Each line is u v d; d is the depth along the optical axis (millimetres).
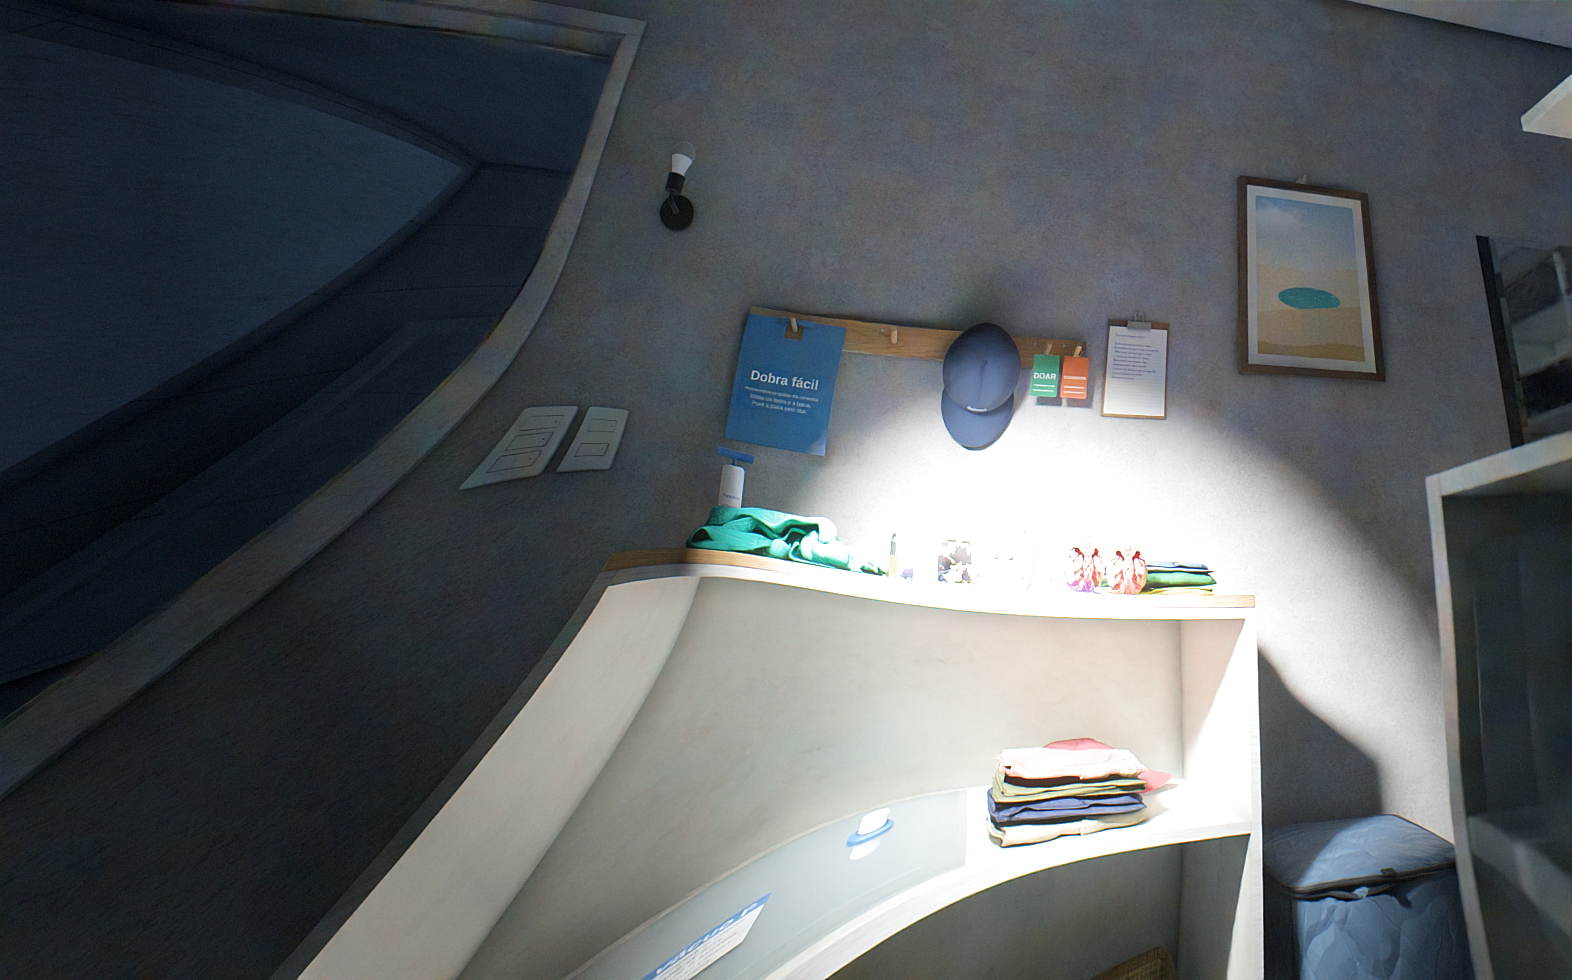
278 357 3435
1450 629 532
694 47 2099
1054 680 1644
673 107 1999
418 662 1413
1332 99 2757
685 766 1389
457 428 1527
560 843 1354
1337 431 2180
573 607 1449
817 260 1954
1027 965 1411
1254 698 1368
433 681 1407
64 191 2096
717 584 1498
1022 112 2342
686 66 2065
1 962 1340
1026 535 1472
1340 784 1708
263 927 1342
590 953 1333
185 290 2247
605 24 2011
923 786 1449
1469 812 463
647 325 1718
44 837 1366
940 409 1884
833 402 1808
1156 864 1507
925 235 2076
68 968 1337
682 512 1553
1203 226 2351
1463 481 554
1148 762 1603
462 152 3761
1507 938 444
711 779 1389
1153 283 2215
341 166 2342
